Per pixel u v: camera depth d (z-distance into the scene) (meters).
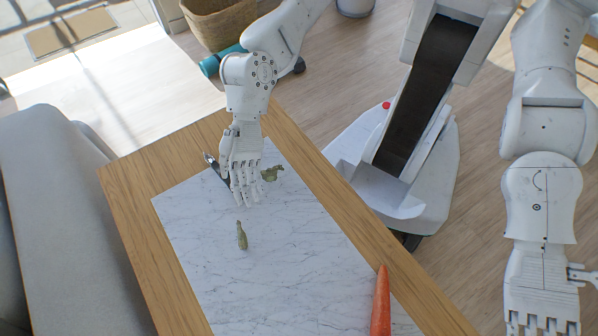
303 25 0.634
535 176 0.385
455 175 1.218
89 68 2.134
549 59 0.472
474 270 1.388
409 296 0.632
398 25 2.326
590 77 2.008
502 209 1.539
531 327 0.402
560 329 0.387
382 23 2.342
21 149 0.794
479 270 1.387
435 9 0.727
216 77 2.065
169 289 0.647
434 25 0.745
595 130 0.369
